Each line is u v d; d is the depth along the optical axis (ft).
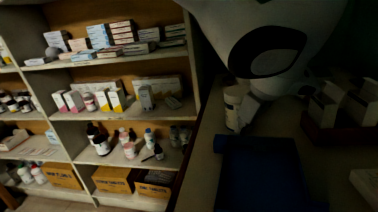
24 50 3.254
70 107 3.572
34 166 5.019
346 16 2.619
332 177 1.260
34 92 3.391
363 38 2.364
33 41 3.396
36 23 3.455
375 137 1.414
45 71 3.587
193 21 2.400
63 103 3.610
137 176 4.346
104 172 4.469
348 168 1.303
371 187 1.078
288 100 2.205
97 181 4.459
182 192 1.325
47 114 3.607
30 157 4.462
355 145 1.472
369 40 2.259
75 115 3.507
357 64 2.483
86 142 4.502
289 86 1.152
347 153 1.415
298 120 1.847
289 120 1.868
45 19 3.614
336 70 2.741
